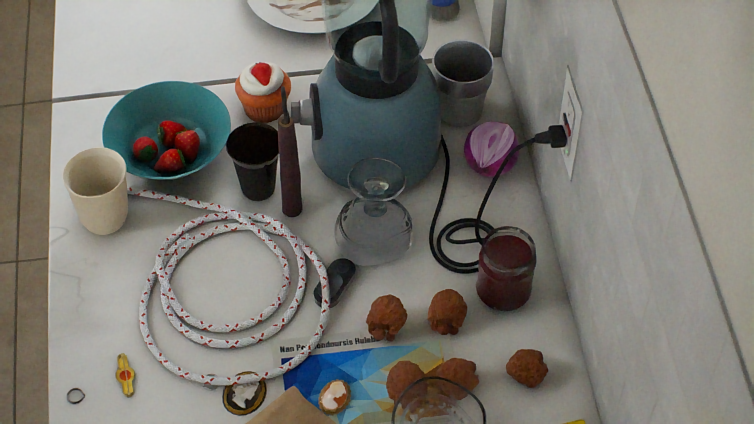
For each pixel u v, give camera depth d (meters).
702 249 1.114
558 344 1.596
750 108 0.977
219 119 1.767
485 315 1.622
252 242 1.689
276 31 1.925
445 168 1.761
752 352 1.023
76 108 1.830
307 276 1.657
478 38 1.918
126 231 1.698
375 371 1.572
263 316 1.609
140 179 1.751
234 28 1.928
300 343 1.595
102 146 1.787
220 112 1.768
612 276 1.418
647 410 1.328
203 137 1.782
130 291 1.640
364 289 1.645
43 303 2.736
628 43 1.266
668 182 1.188
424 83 1.662
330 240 1.691
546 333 1.606
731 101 1.016
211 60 1.888
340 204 1.727
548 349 1.592
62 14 1.949
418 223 1.709
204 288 1.644
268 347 1.592
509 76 1.858
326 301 1.609
